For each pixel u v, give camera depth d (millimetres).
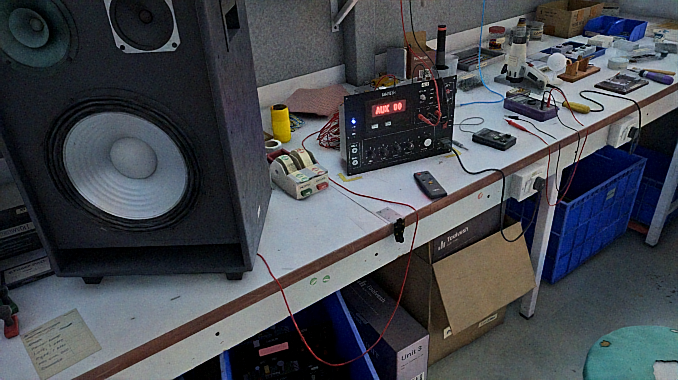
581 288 2183
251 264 1025
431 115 1422
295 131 1727
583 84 1962
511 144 1535
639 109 1770
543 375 1816
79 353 931
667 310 2050
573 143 1646
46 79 849
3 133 887
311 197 1356
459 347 1933
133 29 809
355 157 1420
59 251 1039
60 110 873
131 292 1068
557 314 2062
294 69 1954
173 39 807
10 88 858
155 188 984
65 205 979
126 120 894
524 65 1952
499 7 2513
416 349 1656
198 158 911
